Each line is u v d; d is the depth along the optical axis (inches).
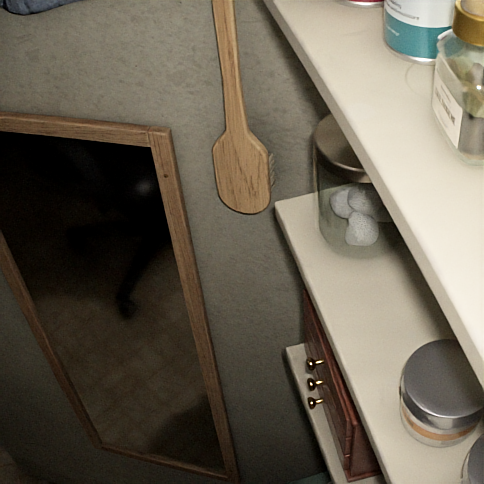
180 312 45.05
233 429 55.43
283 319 43.00
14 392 62.91
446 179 14.03
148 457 63.54
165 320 46.21
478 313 11.95
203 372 49.13
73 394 58.03
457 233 13.12
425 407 18.72
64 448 69.53
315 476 44.51
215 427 54.93
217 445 57.85
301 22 18.03
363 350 22.39
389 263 24.50
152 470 66.79
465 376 19.19
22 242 44.46
